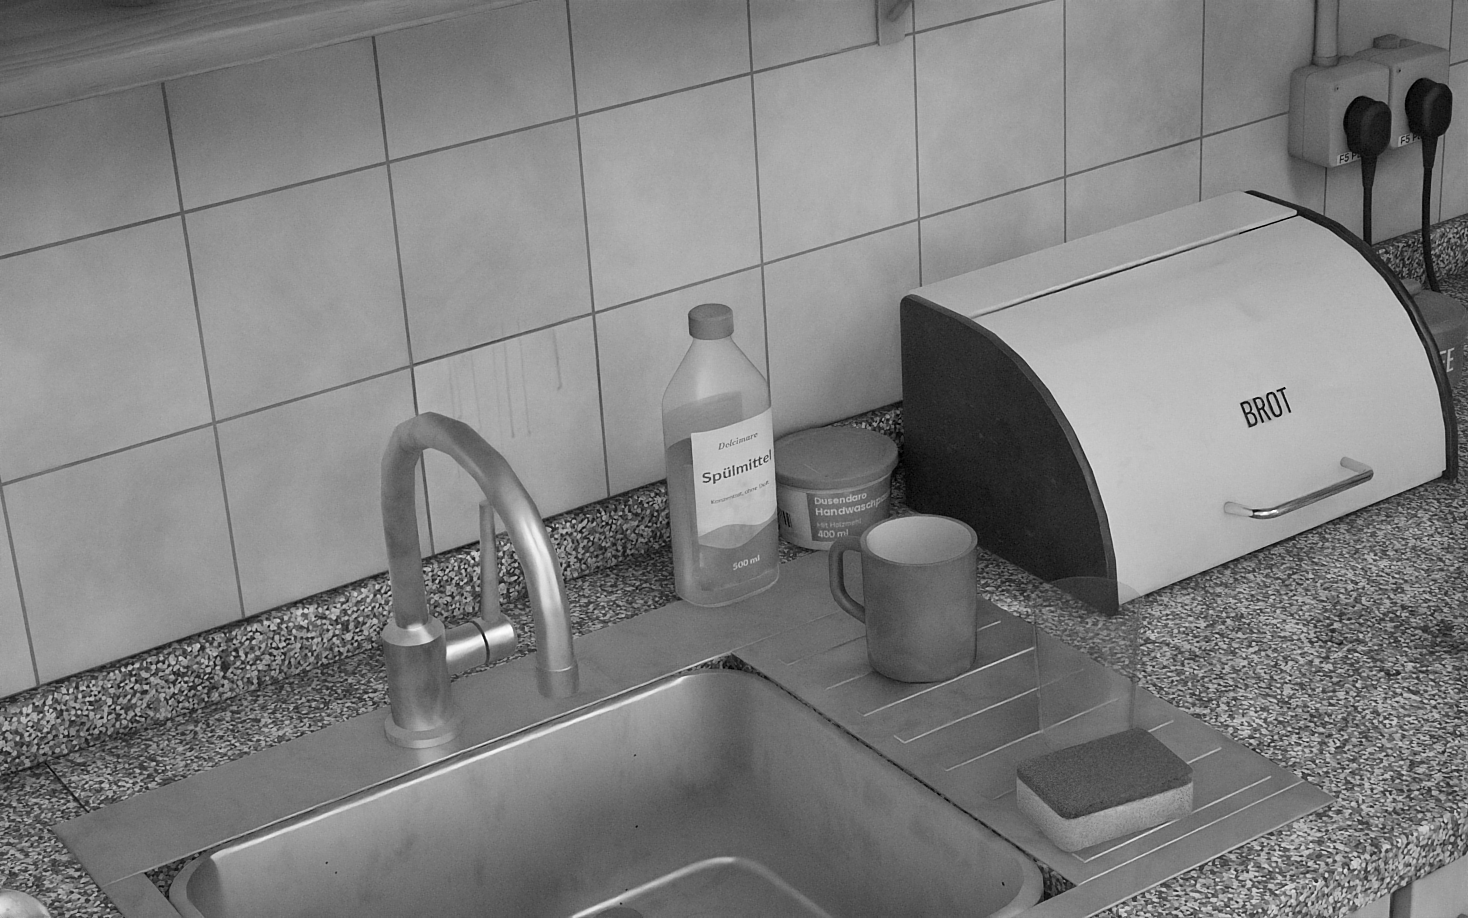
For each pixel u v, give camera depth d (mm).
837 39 1951
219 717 1805
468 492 1896
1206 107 2191
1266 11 2194
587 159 1861
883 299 2059
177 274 1711
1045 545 1903
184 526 1774
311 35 1488
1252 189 2254
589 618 1907
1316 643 1813
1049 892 1588
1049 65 2078
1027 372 1867
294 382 1786
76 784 1734
